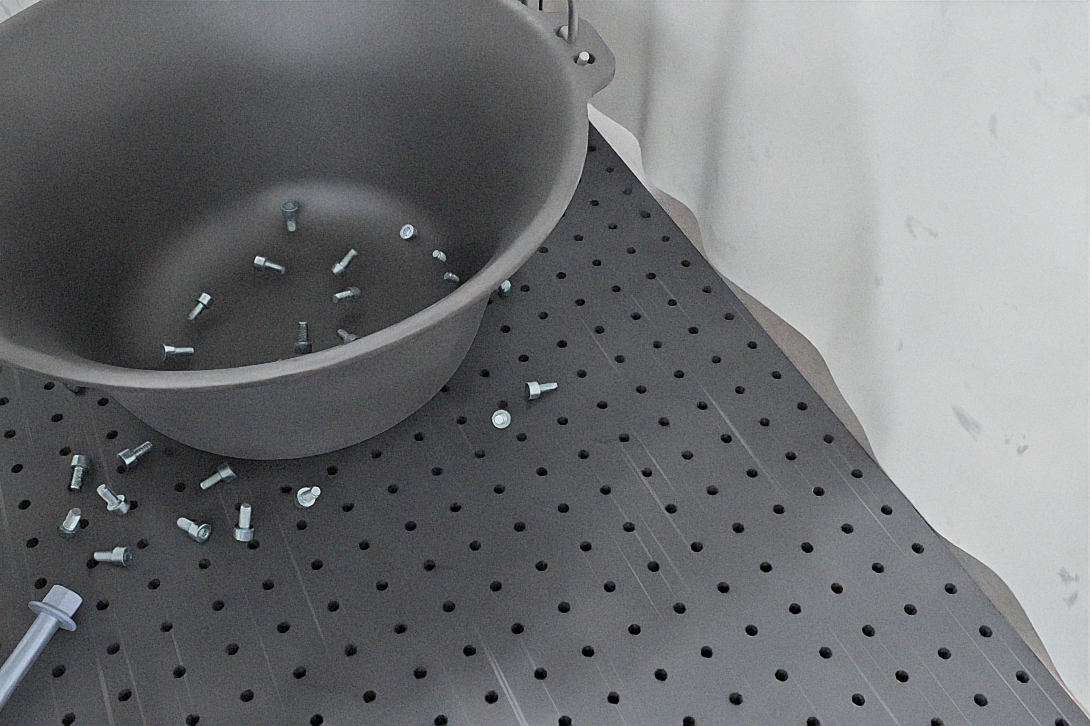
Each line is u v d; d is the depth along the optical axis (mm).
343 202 669
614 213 694
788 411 590
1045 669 493
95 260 588
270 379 399
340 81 626
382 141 641
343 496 553
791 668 493
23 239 530
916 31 448
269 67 621
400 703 481
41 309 511
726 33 574
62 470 562
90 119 579
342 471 563
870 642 501
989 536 514
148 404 480
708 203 651
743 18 542
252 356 608
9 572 523
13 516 544
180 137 621
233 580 521
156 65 597
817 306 601
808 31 508
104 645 499
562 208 460
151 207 623
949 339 477
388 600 514
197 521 532
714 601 515
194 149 629
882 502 551
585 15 723
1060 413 441
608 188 710
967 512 515
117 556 519
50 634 489
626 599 515
